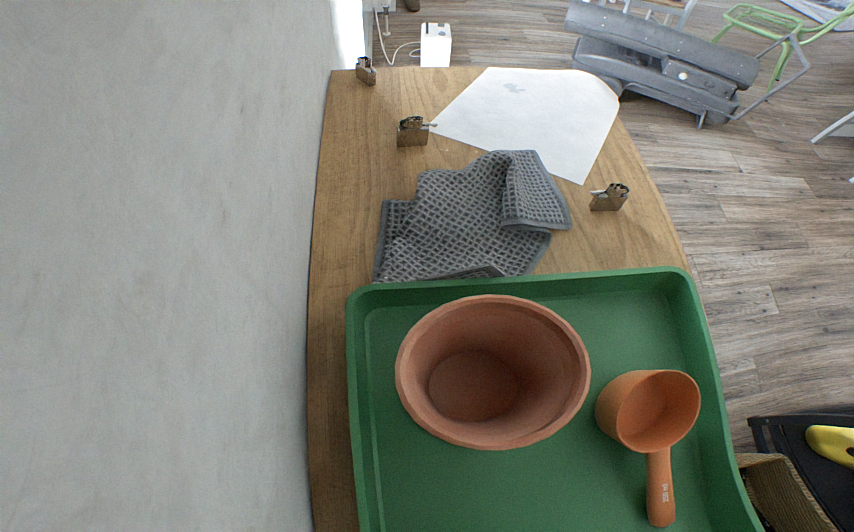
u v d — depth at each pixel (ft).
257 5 0.810
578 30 5.424
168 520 0.370
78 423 0.283
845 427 2.509
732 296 4.291
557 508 1.023
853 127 5.965
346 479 1.091
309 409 1.208
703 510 0.981
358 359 1.182
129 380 0.387
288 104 1.211
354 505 1.044
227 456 0.598
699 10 9.190
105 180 0.374
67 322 0.301
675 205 4.986
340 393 1.238
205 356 0.603
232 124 0.758
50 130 0.275
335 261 1.480
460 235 1.484
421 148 1.769
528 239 1.522
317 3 1.585
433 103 1.931
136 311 0.429
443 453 1.135
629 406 1.165
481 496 1.057
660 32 4.883
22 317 0.244
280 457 0.882
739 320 4.122
